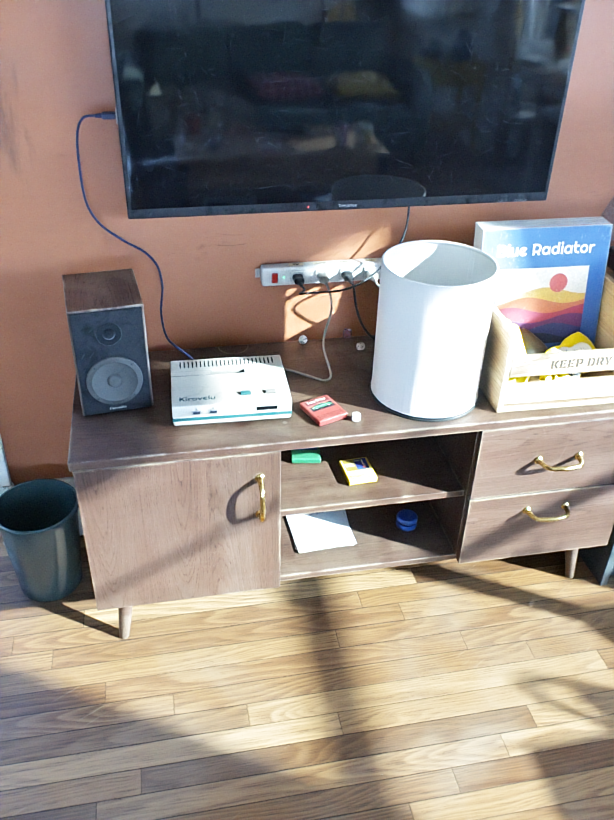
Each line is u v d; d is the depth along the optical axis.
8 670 1.818
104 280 1.657
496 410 1.718
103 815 1.541
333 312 1.983
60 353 1.900
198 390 1.665
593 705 1.776
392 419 1.690
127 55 1.503
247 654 1.871
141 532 1.675
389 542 1.962
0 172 1.644
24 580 1.950
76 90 1.586
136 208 1.668
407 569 2.117
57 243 1.750
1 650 1.865
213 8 1.487
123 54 1.501
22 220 1.708
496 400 1.714
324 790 1.594
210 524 1.700
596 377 1.721
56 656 1.854
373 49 1.584
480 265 1.686
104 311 1.548
